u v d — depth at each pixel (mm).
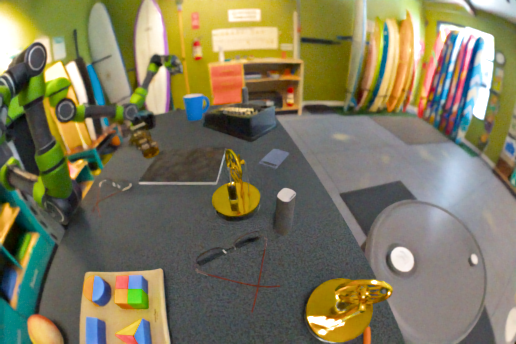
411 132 2622
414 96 3647
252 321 219
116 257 290
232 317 224
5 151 212
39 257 695
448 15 1617
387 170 1789
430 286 251
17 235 651
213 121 714
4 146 208
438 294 227
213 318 221
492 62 1062
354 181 1675
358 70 2639
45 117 211
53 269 223
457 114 2182
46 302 152
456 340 109
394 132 2580
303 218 374
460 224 355
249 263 300
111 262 279
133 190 455
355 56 2654
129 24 2061
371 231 408
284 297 248
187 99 758
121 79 2248
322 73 3162
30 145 424
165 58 845
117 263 280
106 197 397
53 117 1279
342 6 2384
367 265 274
